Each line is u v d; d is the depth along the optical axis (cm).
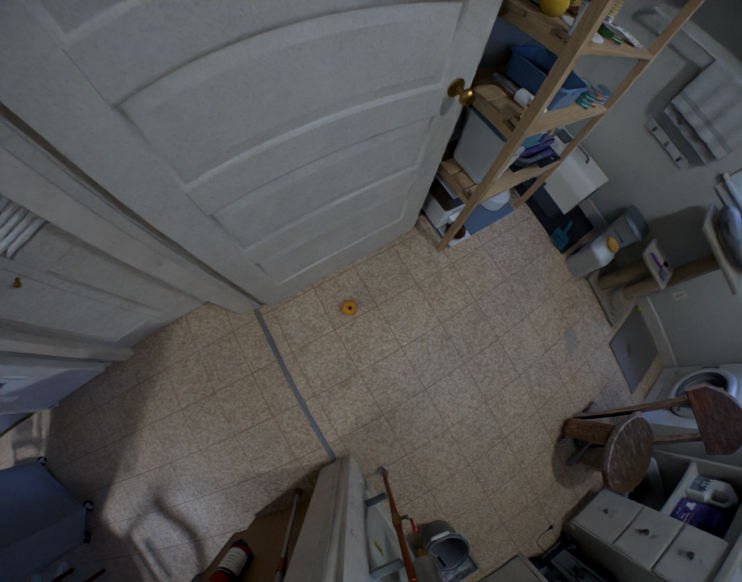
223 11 22.2
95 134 25.0
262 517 103.8
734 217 51.4
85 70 17.4
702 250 84.0
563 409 122.4
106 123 25.0
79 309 75.4
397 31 37.4
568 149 101.7
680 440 63.9
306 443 118.1
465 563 96.9
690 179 77.8
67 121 20.4
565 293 142.3
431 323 136.3
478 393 126.1
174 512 101.0
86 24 13.7
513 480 111.7
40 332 65.6
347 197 84.5
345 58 39.0
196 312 135.1
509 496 108.9
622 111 97.6
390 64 44.4
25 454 95.5
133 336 117.7
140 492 102.2
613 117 105.0
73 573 72.5
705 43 40.6
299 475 113.1
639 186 110.8
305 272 120.6
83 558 78.7
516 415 122.4
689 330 103.4
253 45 29.5
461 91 57.1
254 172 53.4
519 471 113.1
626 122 99.0
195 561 91.9
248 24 25.7
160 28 19.6
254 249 80.6
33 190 25.0
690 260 93.3
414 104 58.7
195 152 40.4
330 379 127.6
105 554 83.3
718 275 77.5
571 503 104.4
